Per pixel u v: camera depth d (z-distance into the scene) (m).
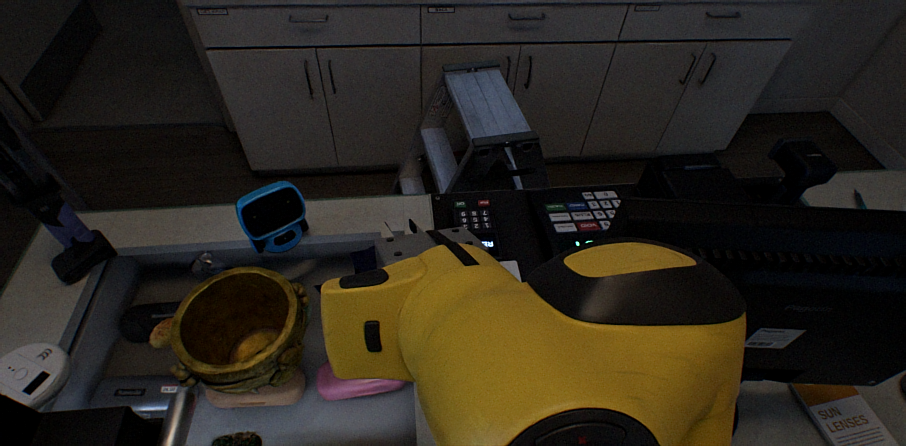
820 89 2.772
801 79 2.698
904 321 0.484
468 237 0.386
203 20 1.642
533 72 1.962
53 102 2.556
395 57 1.836
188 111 2.591
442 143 1.718
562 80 2.010
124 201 2.158
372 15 1.699
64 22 2.717
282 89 1.884
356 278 0.301
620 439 0.169
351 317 0.290
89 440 0.560
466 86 1.571
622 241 0.274
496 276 0.275
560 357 0.189
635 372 0.192
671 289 0.221
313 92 1.911
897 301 0.455
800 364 0.569
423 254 0.314
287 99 1.922
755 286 0.441
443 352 0.218
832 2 2.345
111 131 2.456
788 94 2.773
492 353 0.198
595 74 2.006
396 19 1.721
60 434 0.563
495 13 1.748
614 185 1.053
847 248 0.425
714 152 2.589
